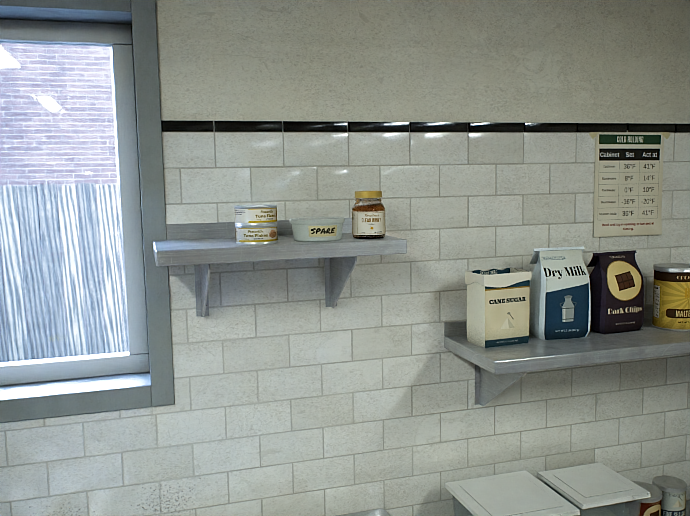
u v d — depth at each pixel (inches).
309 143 62.25
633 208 72.87
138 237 62.80
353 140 63.39
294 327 63.60
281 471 64.67
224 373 62.21
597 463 71.46
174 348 60.66
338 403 65.61
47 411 57.89
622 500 63.84
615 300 67.27
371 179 64.28
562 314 65.23
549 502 62.98
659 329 69.14
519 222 69.20
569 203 70.64
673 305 68.06
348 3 62.08
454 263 67.60
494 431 70.90
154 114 57.92
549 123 68.89
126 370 63.69
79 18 58.46
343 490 66.68
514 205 68.85
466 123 66.30
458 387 69.13
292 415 64.42
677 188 74.29
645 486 71.24
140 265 63.10
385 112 64.12
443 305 67.73
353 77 62.91
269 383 63.46
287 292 63.12
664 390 76.56
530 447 72.29
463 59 65.82
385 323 66.16
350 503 67.03
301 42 61.23
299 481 65.28
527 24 67.36
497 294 62.83
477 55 66.19
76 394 58.42
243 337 62.34
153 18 57.13
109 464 60.07
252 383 63.00
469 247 67.89
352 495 67.00
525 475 68.92
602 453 75.02
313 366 64.52
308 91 61.86
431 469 69.20
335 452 66.04
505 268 66.84
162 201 58.83
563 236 70.83
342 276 59.99
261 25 60.08
